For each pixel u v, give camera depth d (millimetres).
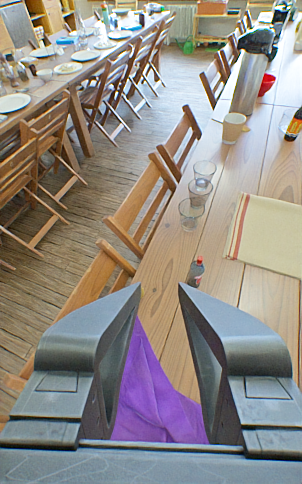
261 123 1171
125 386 512
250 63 1026
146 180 966
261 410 55
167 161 1075
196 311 96
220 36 4300
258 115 1221
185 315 121
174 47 4449
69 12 4690
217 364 97
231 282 659
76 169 2207
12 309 1431
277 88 1404
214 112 1269
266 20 2346
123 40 2247
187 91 3207
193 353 105
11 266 1594
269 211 804
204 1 3798
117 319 88
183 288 124
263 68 1043
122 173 2186
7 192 1438
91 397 63
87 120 2757
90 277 694
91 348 66
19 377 530
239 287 649
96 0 4599
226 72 1849
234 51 2039
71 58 1999
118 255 746
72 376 64
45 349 67
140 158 2315
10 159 1088
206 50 4213
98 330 73
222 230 774
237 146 1062
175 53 4228
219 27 4214
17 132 1894
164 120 2752
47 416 55
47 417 55
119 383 97
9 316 1405
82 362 65
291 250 704
